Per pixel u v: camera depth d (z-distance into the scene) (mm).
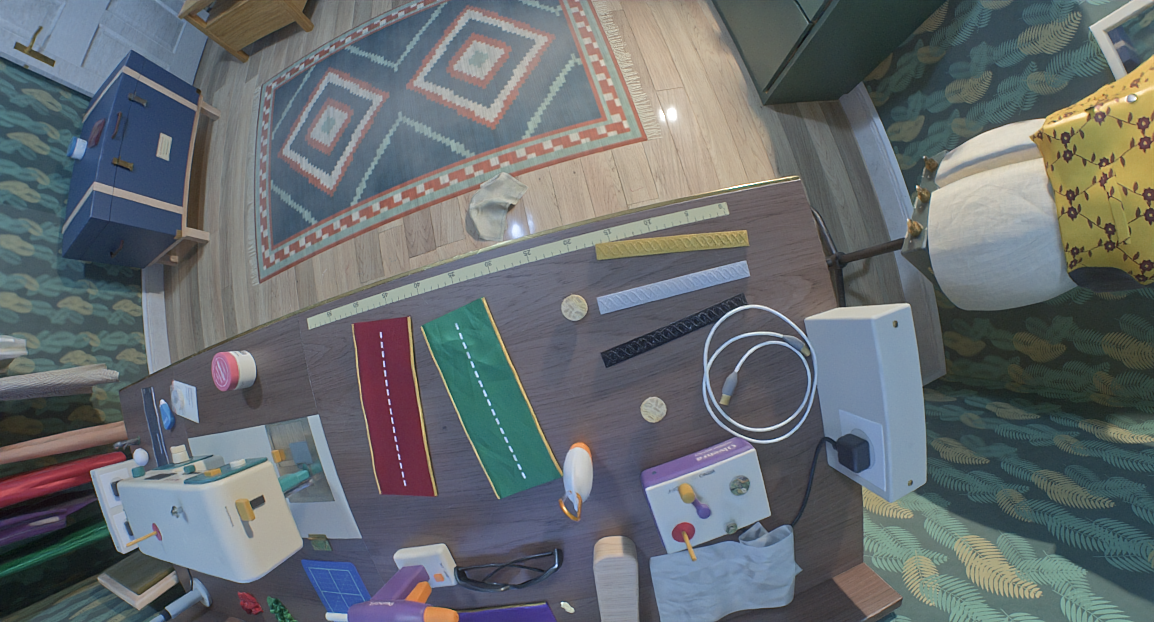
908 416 299
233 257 1194
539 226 1199
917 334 1156
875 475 323
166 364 1143
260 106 1217
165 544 222
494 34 1223
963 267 440
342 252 1195
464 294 440
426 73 1216
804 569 427
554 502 431
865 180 1211
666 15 1233
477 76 1215
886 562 431
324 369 436
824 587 412
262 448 430
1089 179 190
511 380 432
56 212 492
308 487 429
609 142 1205
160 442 423
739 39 1128
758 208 445
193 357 435
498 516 430
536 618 420
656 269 442
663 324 439
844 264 1007
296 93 1217
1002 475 443
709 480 375
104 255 701
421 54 1220
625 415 435
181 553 222
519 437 430
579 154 1204
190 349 1178
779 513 431
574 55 1218
